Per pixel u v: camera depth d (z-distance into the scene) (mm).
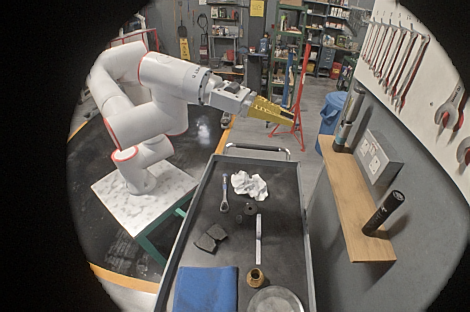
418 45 322
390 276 401
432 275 282
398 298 357
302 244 615
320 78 5163
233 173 831
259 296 461
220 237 585
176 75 328
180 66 330
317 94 4097
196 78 332
